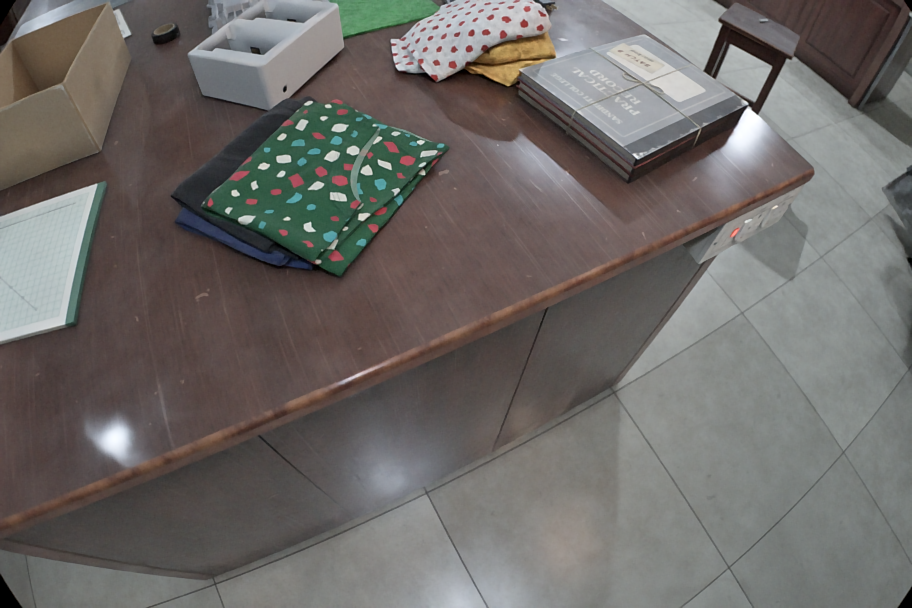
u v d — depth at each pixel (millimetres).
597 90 575
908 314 1562
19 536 420
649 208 517
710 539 1117
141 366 384
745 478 1209
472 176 529
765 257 1667
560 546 1113
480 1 625
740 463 1234
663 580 1062
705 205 527
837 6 2254
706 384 1371
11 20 2591
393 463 869
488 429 1010
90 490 322
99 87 547
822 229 1784
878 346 1469
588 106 553
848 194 1944
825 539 1095
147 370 383
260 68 526
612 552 1104
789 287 1595
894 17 1940
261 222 434
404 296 439
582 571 1078
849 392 1362
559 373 928
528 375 832
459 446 1008
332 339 411
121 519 517
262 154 495
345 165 503
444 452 987
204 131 563
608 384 1299
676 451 1255
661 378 1378
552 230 491
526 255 471
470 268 459
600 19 784
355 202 476
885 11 1976
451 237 479
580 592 1049
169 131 564
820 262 1677
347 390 397
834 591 1007
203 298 427
